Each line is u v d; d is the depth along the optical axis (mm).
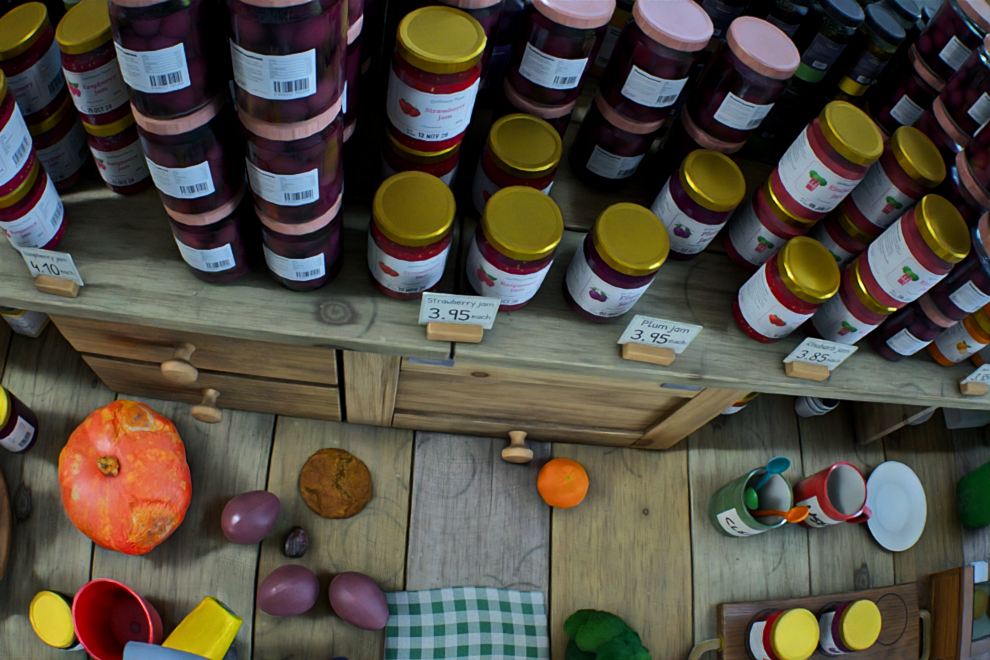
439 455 852
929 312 605
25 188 463
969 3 510
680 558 856
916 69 618
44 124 489
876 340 682
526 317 624
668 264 683
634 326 594
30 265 508
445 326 586
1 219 470
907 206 567
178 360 610
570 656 717
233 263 551
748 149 760
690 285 678
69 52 410
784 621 749
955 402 705
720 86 566
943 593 864
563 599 805
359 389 725
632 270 546
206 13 328
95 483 647
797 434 971
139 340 627
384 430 850
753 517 858
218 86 385
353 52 462
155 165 418
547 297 637
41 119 479
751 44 530
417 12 471
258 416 822
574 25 501
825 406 924
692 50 522
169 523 689
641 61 541
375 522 799
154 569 711
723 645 786
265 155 416
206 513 757
